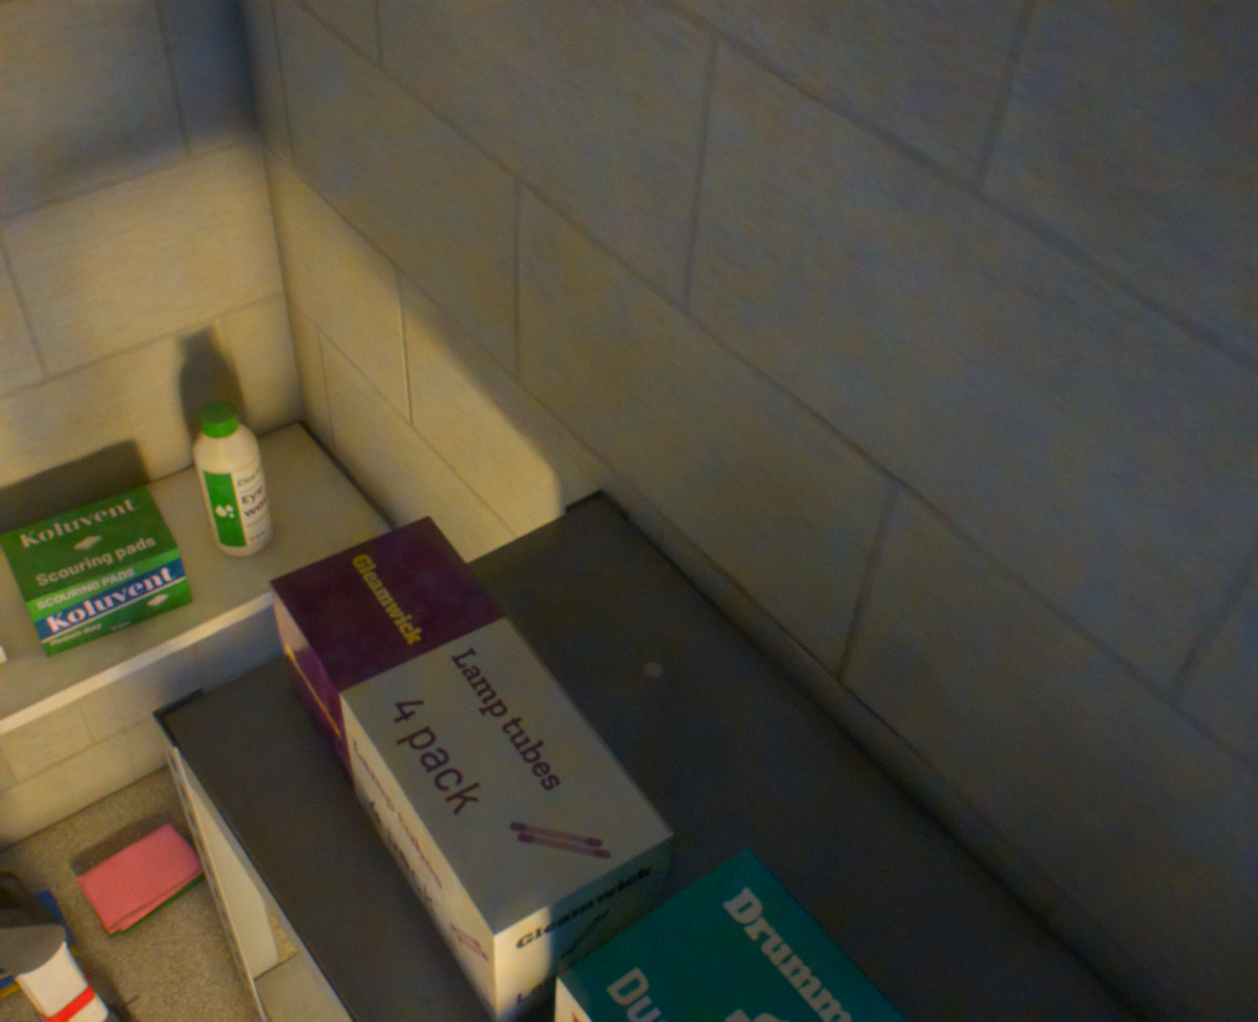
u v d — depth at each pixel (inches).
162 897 70.97
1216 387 24.12
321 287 58.31
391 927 33.88
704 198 33.86
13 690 55.72
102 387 59.48
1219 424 24.40
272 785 36.55
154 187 55.13
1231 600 25.85
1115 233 24.47
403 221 48.76
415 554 36.25
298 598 34.98
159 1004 68.19
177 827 75.16
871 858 35.91
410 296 51.07
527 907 29.30
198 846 42.51
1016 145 25.43
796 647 39.31
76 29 49.31
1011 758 33.36
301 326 62.55
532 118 38.80
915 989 33.44
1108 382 26.03
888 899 35.10
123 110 52.31
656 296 37.49
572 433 45.05
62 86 50.27
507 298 44.74
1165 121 22.73
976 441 29.65
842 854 35.95
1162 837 30.17
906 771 37.38
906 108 27.24
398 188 47.94
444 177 44.74
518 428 48.28
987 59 25.14
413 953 33.43
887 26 26.74
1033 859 34.38
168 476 64.72
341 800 36.33
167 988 68.78
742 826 36.39
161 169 54.84
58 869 73.04
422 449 56.73
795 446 35.17
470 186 43.54
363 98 47.17
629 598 41.79
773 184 31.51
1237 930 29.49
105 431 61.02
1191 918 30.52
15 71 48.87
